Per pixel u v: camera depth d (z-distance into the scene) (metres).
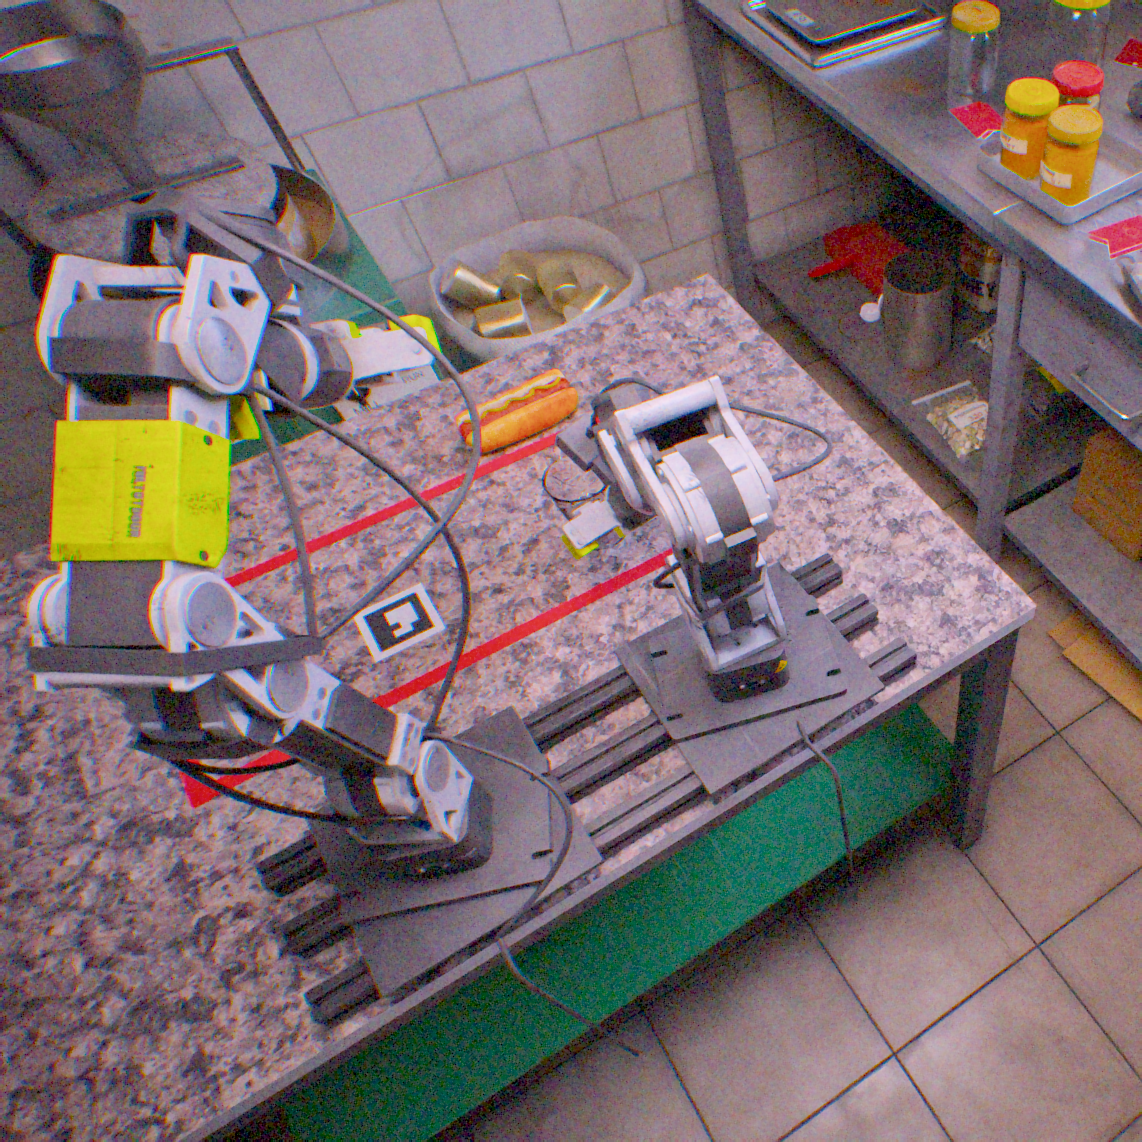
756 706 0.926
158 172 1.296
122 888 0.864
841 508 1.127
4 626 1.019
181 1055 0.787
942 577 1.073
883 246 2.326
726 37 1.880
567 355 1.270
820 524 1.113
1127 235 1.232
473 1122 1.440
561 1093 1.460
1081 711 1.845
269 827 0.898
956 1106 1.458
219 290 0.517
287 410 0.612
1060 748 1.800
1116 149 1.325
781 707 0.925
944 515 1.123
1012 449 1.661
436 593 1.051
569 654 1.009
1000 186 1.294
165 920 0.848
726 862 1.425
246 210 0.560
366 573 1.065
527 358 1.266
